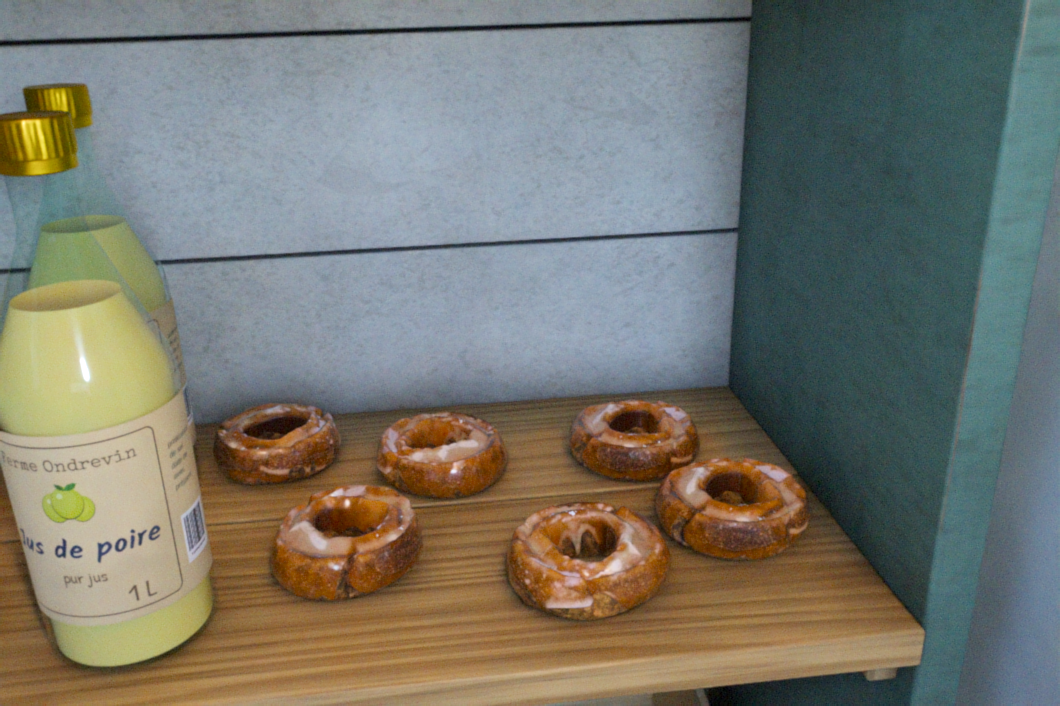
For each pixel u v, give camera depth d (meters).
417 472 0.613
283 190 0.685
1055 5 0.375
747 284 0.721
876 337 0.517
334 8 0.645
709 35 0.681
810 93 0.582
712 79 0.693
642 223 0.727
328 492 0.580
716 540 0.539
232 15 0.639
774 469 0.591
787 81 0.617
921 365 0.472
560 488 0.630
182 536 0.466
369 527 0.566
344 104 0.668
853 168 0.531
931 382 0.463
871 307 0.521
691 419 0.660
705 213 0.731
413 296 0.728
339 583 0.509
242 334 0.722
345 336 0.733
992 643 0.576
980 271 0.416
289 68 0.655
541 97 0.683
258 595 0.528
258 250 0.700
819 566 0.540
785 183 0.632
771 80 0.645
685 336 0.768
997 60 0.394
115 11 0.630
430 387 0.758
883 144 0.495
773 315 0.671
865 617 0.495
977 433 0.446
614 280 0.743
